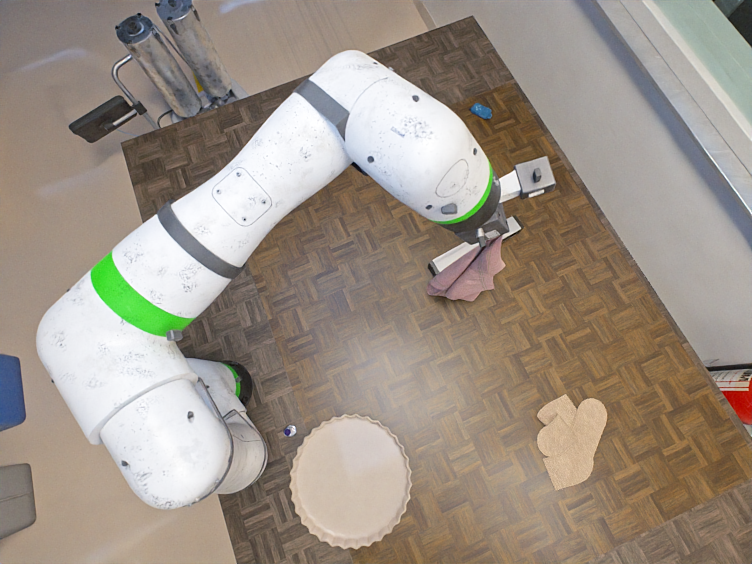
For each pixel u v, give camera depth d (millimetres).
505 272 1087
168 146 1235
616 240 1105
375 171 394
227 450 445
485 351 1028
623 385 994
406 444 969
